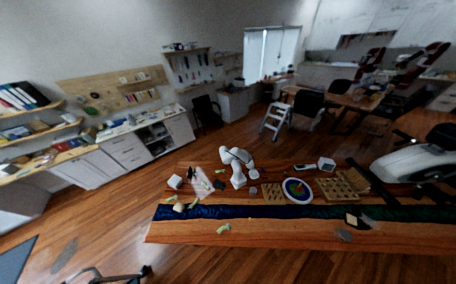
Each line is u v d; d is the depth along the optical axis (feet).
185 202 3.440
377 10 10.028
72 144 5.772
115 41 5.534
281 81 12.951
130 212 5.694
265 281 3.691
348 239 2.347
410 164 2.649
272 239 2.629
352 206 2.972
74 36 4.830
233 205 3.254
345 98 7.600
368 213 2.830
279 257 4.065
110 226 5.304
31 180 6.118
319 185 3.291
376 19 10.250
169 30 6.468
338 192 3.099
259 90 13.732
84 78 5.494
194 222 3.026
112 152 6.212
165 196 3.640
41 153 5.690
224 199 3.402
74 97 5.530
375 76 11.947
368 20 10.579
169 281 3.877
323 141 8.164
